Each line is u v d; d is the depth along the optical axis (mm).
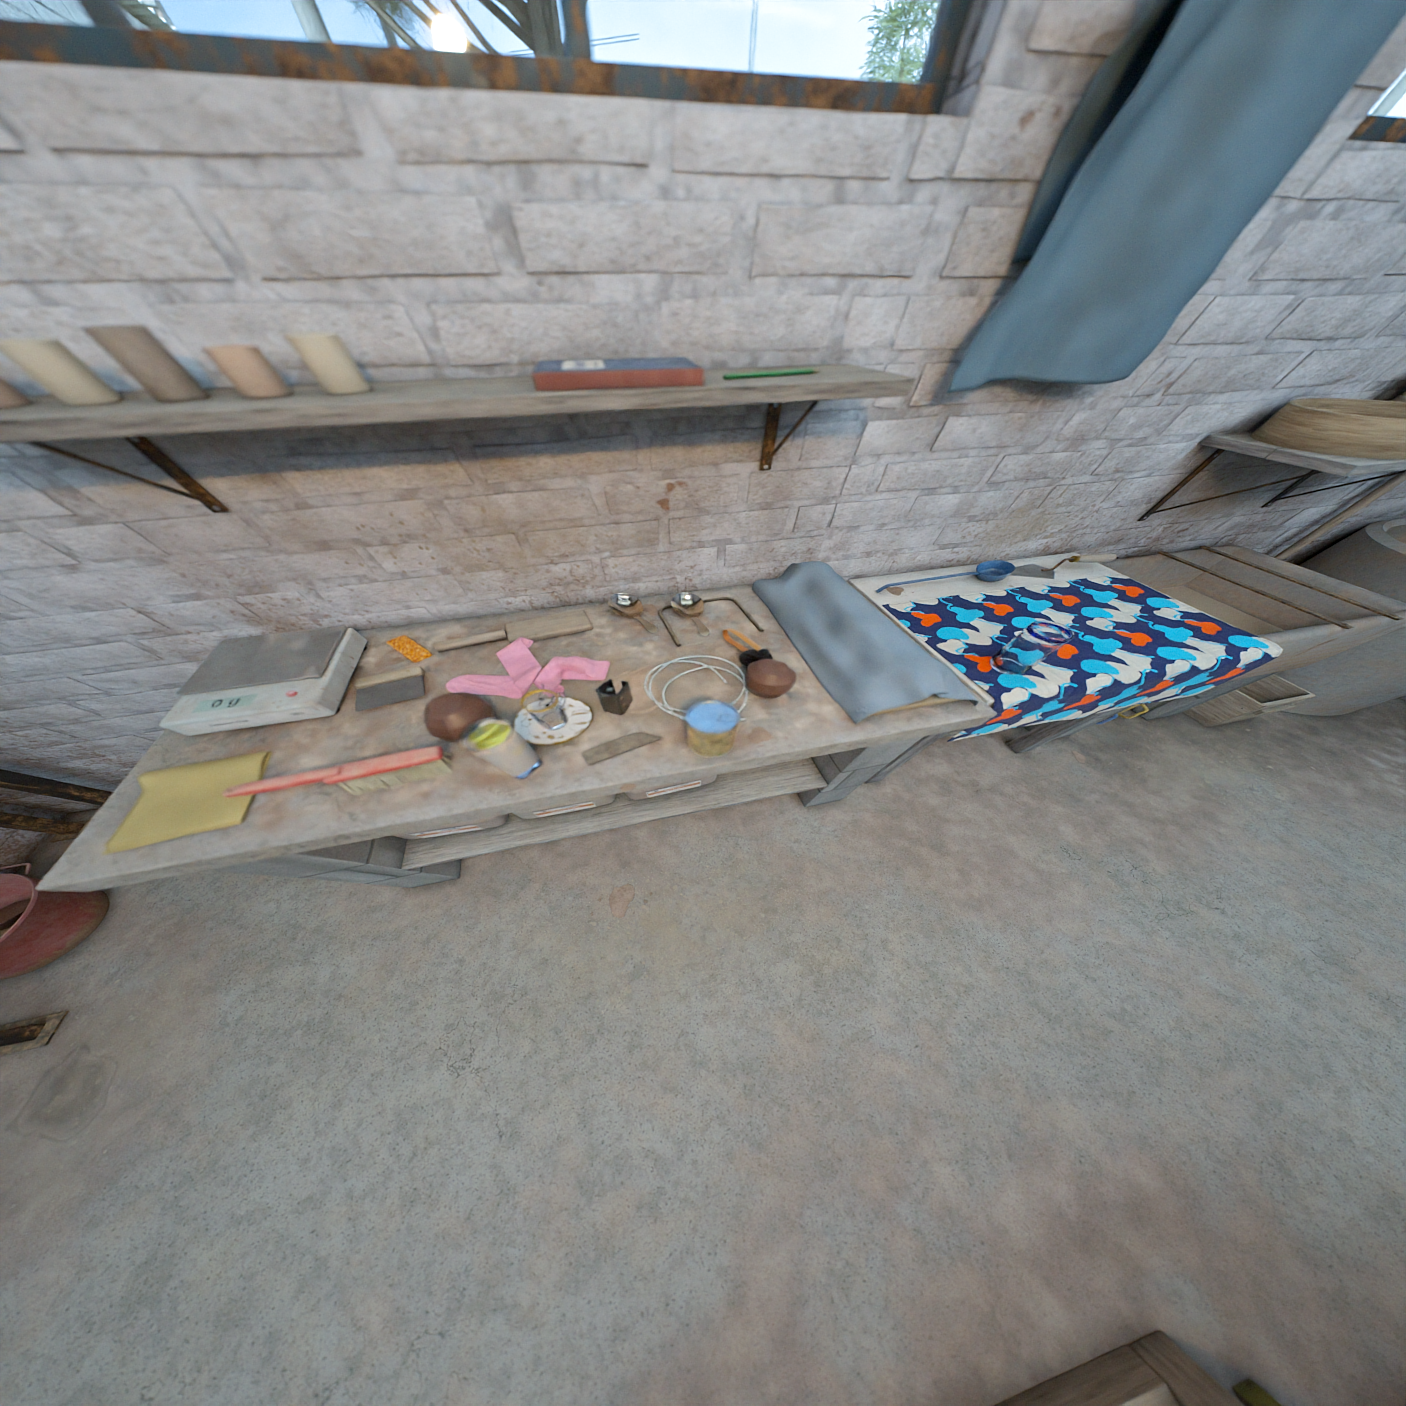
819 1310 690
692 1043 936
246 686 703
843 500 893
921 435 792
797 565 940
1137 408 839
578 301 527
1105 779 1431
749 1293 702
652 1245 738
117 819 594
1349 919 1109
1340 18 405
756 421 706
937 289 596
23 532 625
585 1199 776
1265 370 821
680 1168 803
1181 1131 833
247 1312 693
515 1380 647
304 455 613
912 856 1242
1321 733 1571
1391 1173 791
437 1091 883
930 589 1084
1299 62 421
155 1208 773
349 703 760
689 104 416
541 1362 658
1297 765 1467
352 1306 696
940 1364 654
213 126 373
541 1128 843
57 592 716
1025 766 1473
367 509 700
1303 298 715
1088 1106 859
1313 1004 979
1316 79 436
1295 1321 679
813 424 731
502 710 744
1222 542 1361
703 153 443
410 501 704
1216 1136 828
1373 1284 704
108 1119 857
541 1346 668
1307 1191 777
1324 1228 746
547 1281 712
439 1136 836
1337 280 700
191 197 405
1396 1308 687
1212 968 1032
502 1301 698
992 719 857
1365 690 1476
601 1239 743
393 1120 853
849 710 725
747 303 563
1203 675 905
